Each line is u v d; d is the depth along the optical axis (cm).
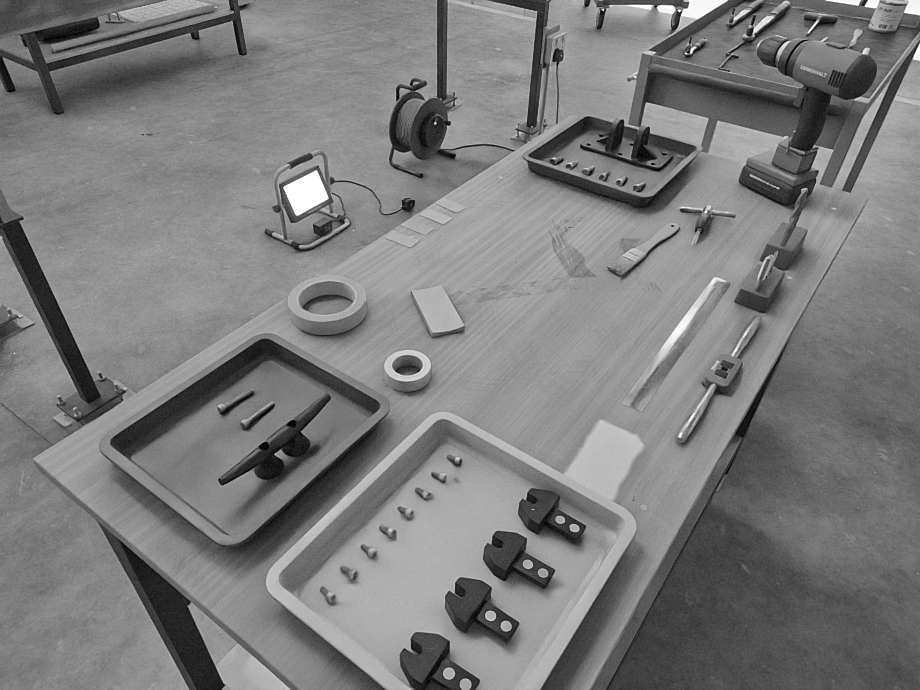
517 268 103.3
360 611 61.2
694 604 159.4
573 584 63.6
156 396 81.3
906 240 282.4
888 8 200.0
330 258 264.0
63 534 169.9
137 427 74.7
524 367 86.6
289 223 282.7
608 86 407.2
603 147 133.2
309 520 68.7
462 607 59.7
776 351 90.0
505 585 63.4
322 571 64.1
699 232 109.6
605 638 60.3
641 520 69.6
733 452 155.2
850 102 157.3
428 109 307.3
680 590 161.9
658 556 66.5
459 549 66.1
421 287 99.1
